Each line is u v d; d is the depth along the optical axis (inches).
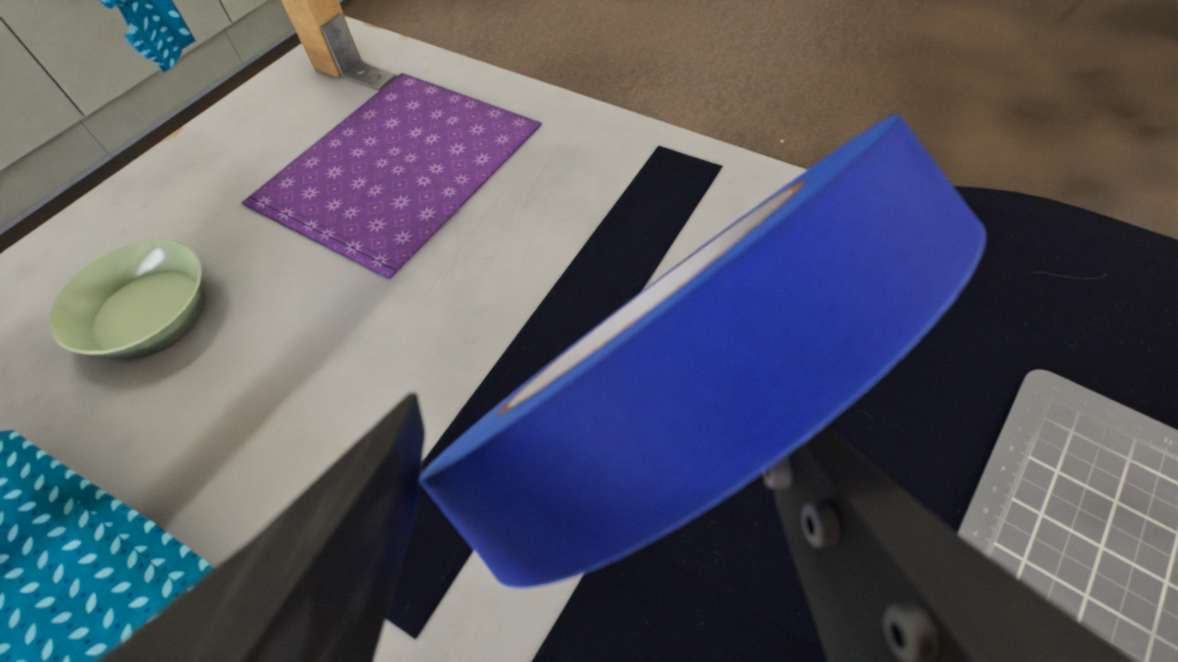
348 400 14.03
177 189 18.34
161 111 69.24
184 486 13.09
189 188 18.33
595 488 3.52
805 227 3.39
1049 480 12.04
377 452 3.86
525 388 6.19
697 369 3.30
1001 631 2.70
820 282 3.36
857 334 3.37
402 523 4.16
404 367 14.44
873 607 3.30
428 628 11.29
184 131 19.87
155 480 13.20
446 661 10.97
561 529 3.71
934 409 13.09
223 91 72.57
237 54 73.85
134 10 15.20
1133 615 10.67
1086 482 11.97
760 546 11.74
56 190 63.70
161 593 10.62
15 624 10.49
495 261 16.09
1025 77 65.90
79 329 15.10
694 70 69.80
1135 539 11.35
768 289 3.31
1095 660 2.57
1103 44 68.31
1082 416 12.72
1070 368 13.45
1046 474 12.10
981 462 12.40
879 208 3.60
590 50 73.08
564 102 19.62
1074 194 56.31
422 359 14.53
